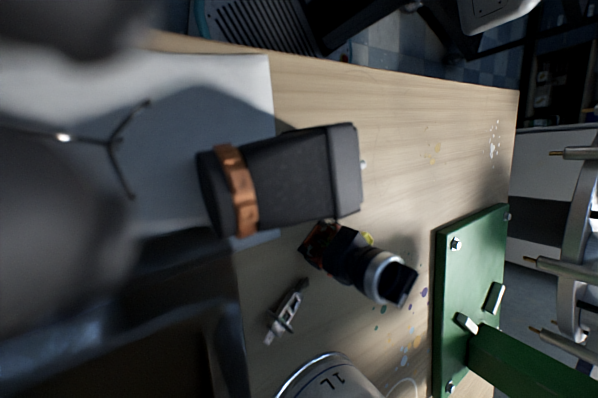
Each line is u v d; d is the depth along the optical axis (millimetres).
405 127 233
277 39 810
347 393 173
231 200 98
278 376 184
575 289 456
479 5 320
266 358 176
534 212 641
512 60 2515
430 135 259
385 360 264
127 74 111
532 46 2584
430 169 267
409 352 291
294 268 180
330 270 154
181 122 125
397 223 245
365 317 235
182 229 132
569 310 474
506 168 392
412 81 230
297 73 161
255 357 170
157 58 116
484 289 365
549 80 2640
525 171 987
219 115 135
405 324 278
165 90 120
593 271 410
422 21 1635
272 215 110
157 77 117
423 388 322
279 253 171
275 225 113
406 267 130
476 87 302
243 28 743
